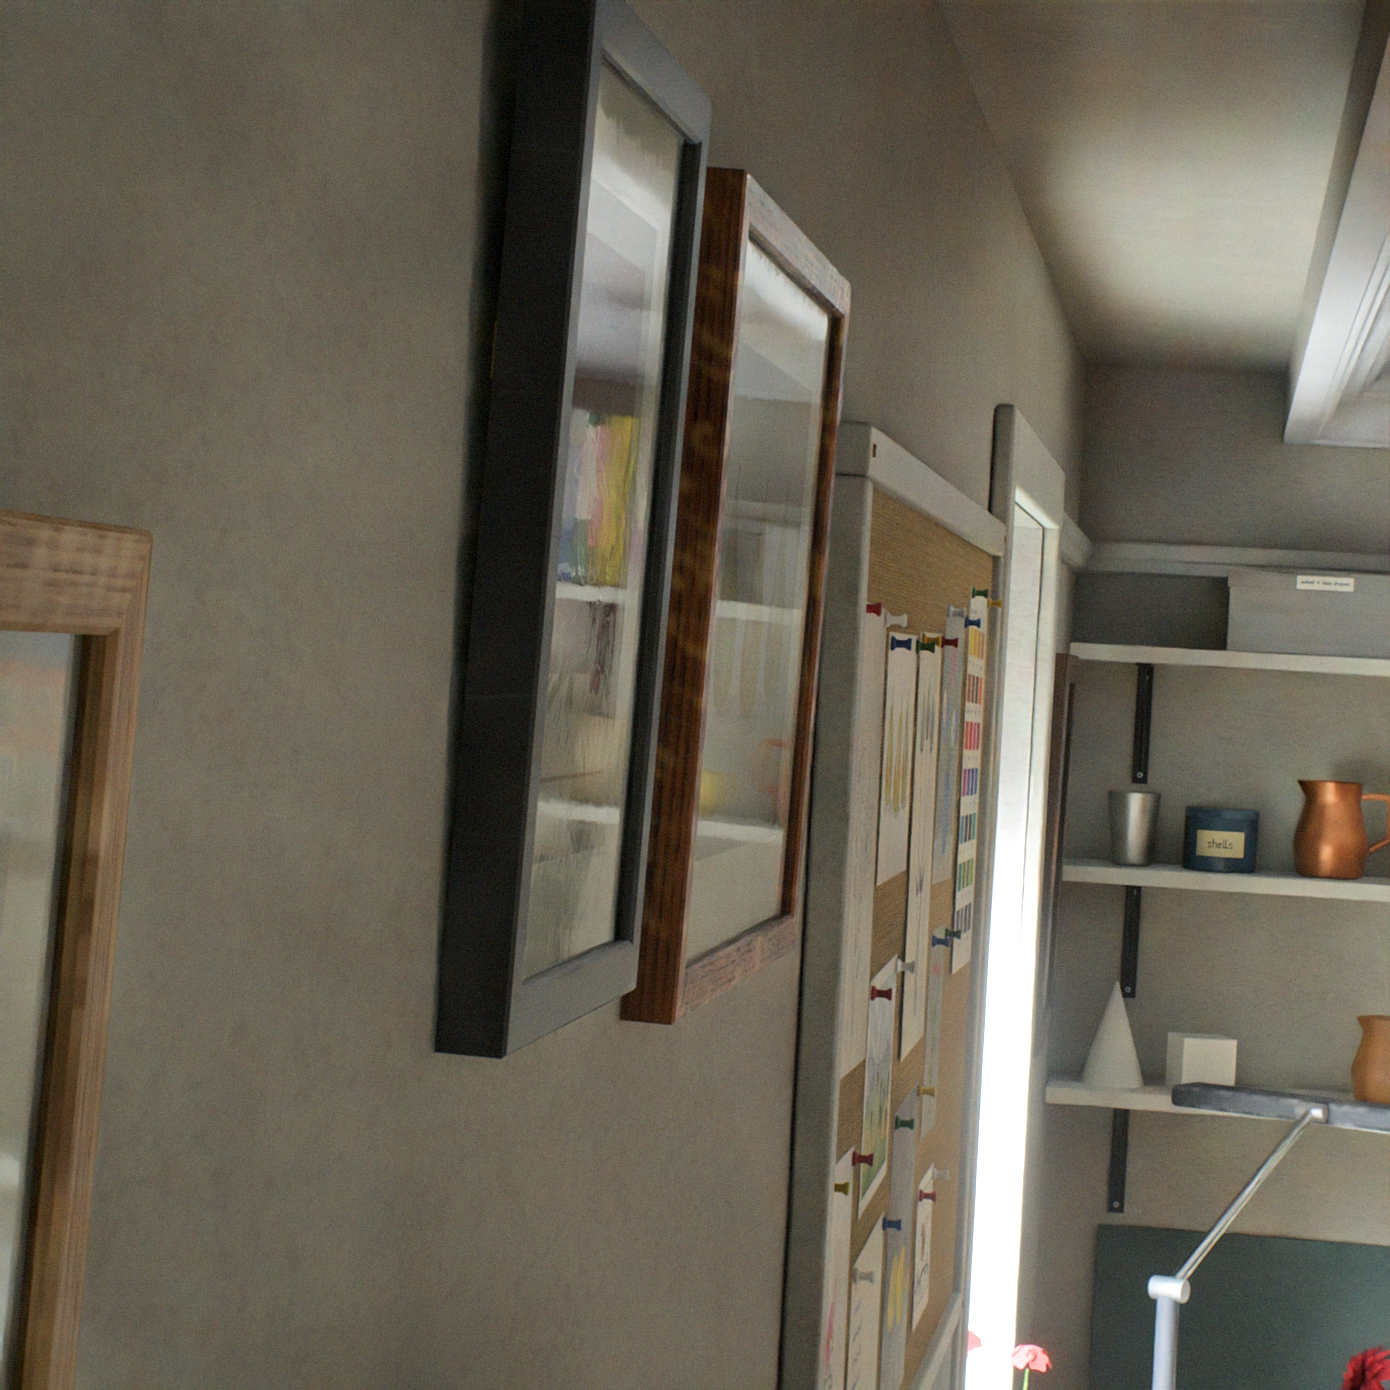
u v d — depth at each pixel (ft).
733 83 5.134
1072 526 15.198
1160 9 8.273
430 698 3.384
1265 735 17.682
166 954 2.573
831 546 6.607
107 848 2.105
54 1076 2.088
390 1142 3.324
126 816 2.136
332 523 2.978
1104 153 10.580
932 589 8.524
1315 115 9.674
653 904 4.591
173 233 2.493
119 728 2.106
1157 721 17.747
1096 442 17.784
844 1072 6.945
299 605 2.886
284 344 2.797
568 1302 4.332
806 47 5.946
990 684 10.675
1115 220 12.108
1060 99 9.637
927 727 8.553
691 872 4.622
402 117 3.145
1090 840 17.787
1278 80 9.150
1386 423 17.496
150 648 2.493
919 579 8.145
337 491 2.988
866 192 7.011
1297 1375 17.518
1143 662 17.072
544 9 3.477
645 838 4.231
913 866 8.341
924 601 8.316
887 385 7.653
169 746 2.551
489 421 3.484
